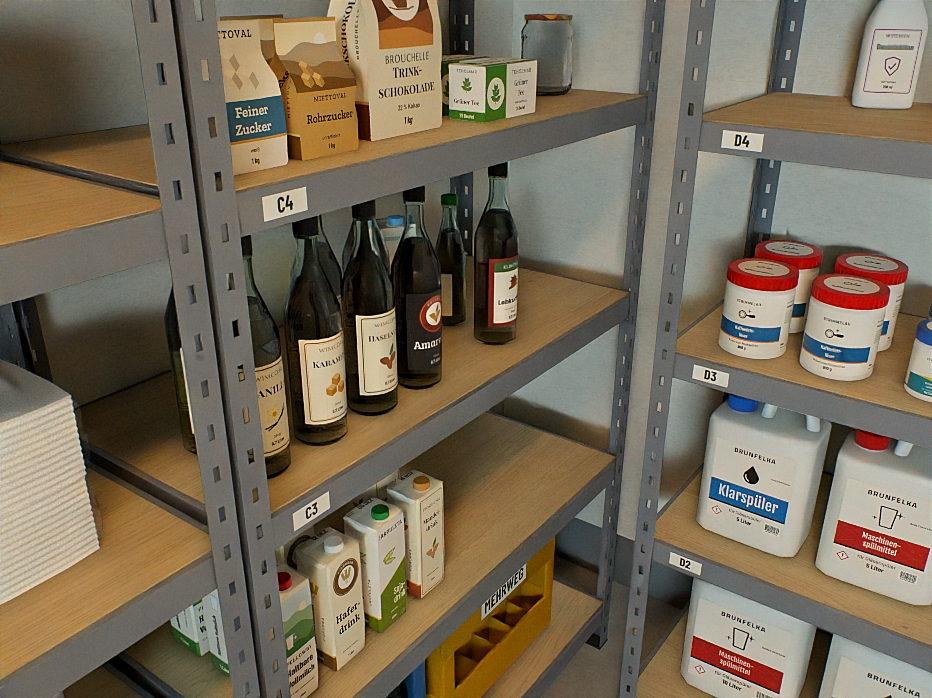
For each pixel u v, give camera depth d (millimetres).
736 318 1377
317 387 1083
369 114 1060
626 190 1855
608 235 1918
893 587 1403
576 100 1450
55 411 833
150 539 933
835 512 1419
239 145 878
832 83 1541
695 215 1780
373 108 1062
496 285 1385
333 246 1590
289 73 926
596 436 2126
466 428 1944
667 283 1368
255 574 966
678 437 1984
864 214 1583
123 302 1255
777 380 1316
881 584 1413
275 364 999
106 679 1244
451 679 1593
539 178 1976
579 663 1977
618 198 1872
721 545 1547
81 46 1111
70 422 851
